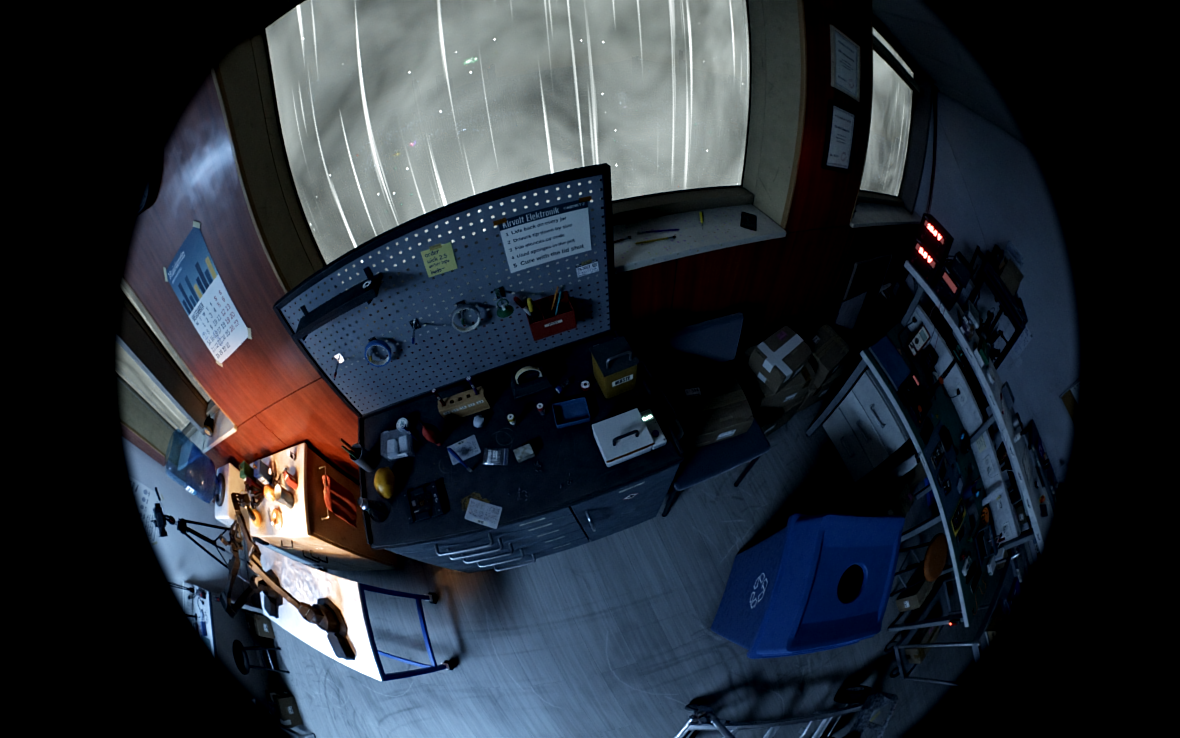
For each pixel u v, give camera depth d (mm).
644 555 1430
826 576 603
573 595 1316
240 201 285
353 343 751
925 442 809
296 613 495
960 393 805
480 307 860
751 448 1235
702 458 1233
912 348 1082
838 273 1527
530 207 708
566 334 1057
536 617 1236
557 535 1057
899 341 1156
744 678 873
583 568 1404
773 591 705
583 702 888
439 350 909
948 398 901
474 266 764
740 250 1129
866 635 376
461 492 816
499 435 921
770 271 1284
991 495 385
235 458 756
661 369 1265
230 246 332
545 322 907
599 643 1141
